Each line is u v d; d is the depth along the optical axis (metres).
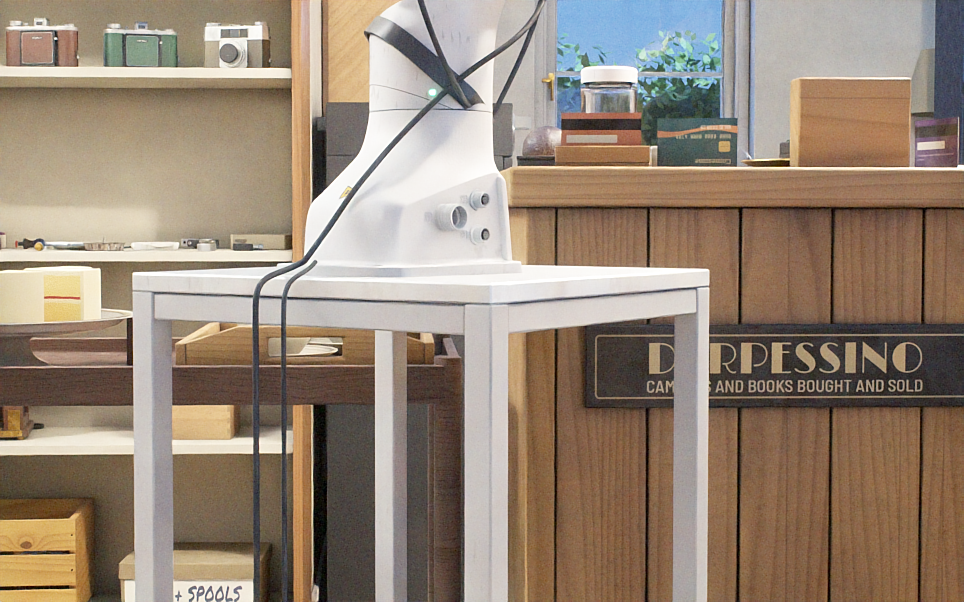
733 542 1.734
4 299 1.838
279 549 3.485
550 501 1.719
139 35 3.260
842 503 1.738
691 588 1.570
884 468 1.739
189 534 3.473
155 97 3.431
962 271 1.735
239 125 3.443
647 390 1.712
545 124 6.923
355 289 1.333
